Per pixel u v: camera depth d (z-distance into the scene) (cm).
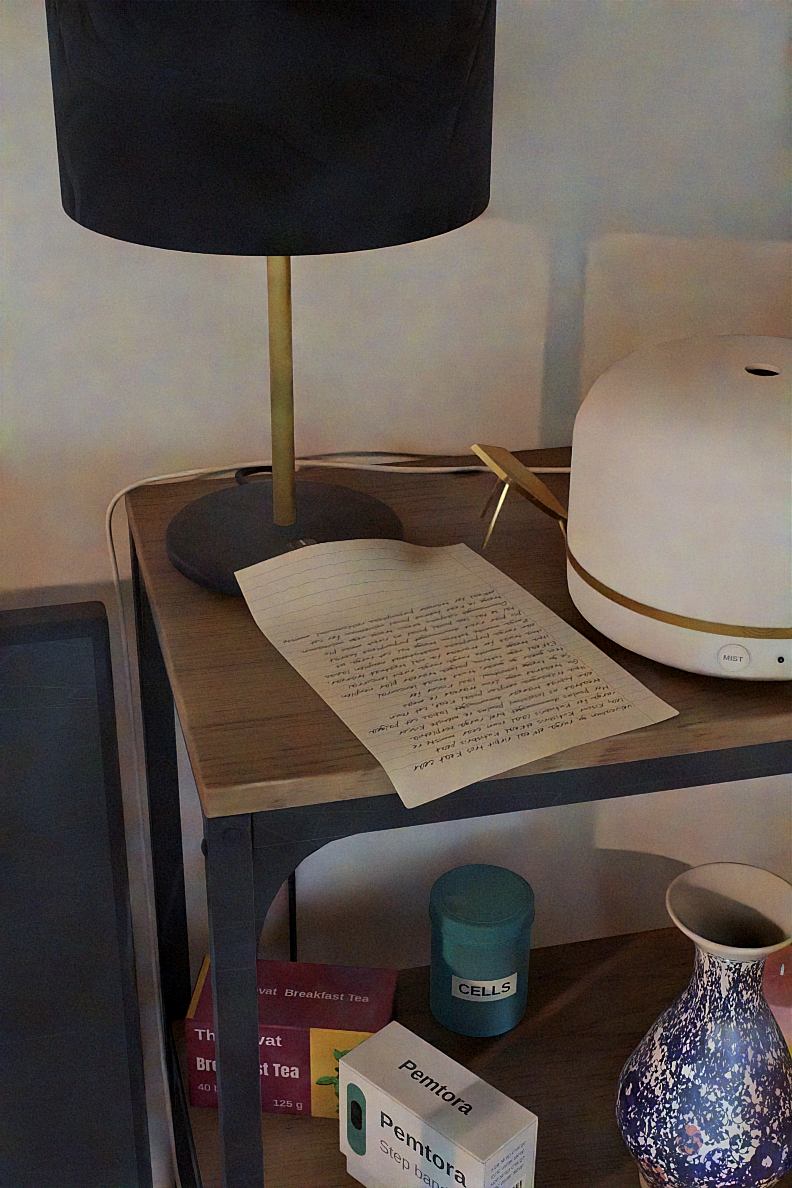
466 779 77.4
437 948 120.0
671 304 110.7
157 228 78.8
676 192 107.2
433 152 79.2
